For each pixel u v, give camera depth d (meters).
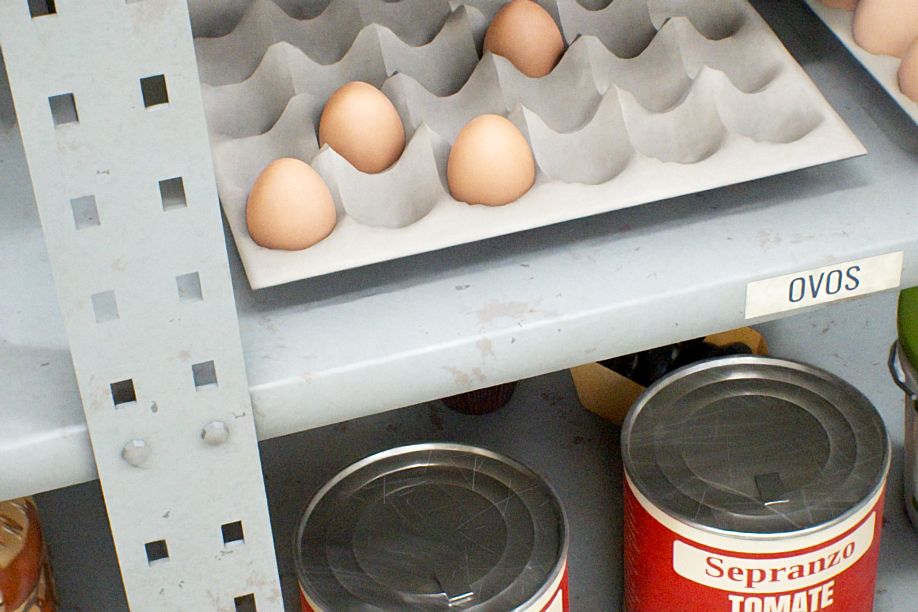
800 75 1.072
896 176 1.049
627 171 1.016
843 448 1.234
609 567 1.372
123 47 0.820
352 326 0.981
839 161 1.062
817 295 1.015
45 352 0.978
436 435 1.477
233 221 1.001
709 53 1.101
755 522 1.191
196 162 0.862
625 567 1.296
